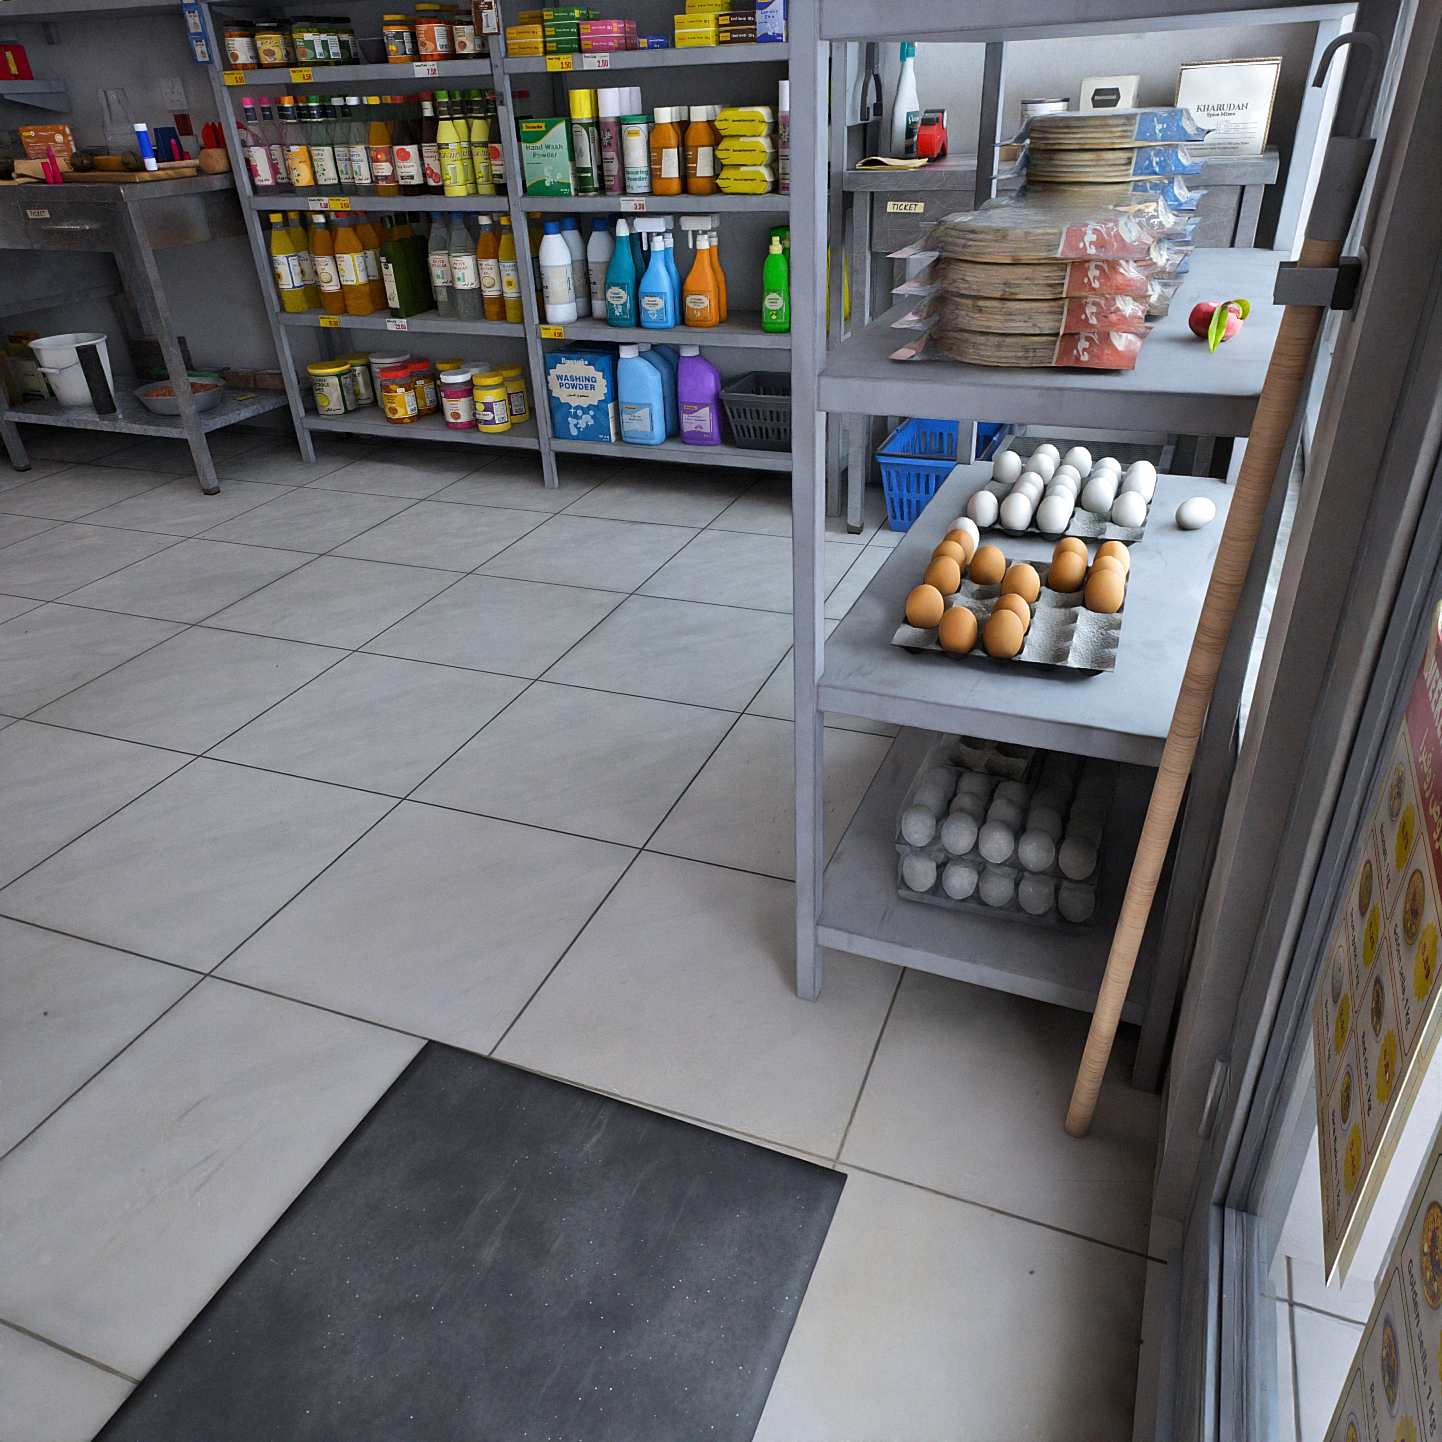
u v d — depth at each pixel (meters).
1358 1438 0.498
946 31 0.871
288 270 3.341
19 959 1.579
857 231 2.524
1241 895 0.943
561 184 2.875
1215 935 0.972
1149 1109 1.271
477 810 1.851
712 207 2.737
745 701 2.136
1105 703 1.141
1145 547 1.498
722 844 1.740
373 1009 1.460
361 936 1.587
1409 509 0.653
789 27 0.908
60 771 2.018
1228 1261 0.913
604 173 2.837
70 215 3.088
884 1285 1.101
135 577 2.826
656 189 2.781
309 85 3.353
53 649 2.471
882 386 1.021
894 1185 1.198
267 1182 1.237
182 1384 1.044
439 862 1.731
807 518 1.110
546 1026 1.420
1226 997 0.998
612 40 2.657
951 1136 1.249
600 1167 1.226
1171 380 0.962
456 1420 1.004
